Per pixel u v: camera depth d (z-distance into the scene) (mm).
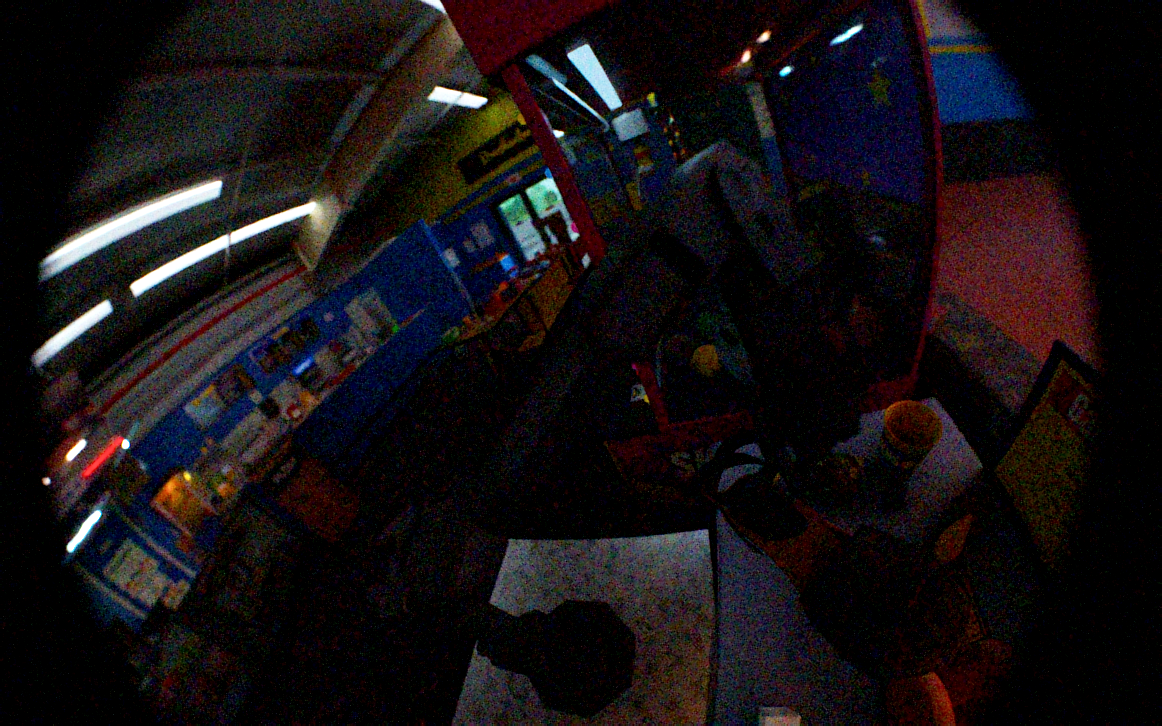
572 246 3785
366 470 3195
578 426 152
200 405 2948
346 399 3245
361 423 3377
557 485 1835
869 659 81
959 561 162
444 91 3474
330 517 2219
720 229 123
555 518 1634
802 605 141
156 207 1231
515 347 4089
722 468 257
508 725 323
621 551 543
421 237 4960
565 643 366
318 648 1299
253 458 3342
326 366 5278
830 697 170
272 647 1195
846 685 170
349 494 2459
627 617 431
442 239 6689
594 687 342
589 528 1489
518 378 3275
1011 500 152
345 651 1251
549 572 566
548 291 2907
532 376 3174
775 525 209
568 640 372
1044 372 111
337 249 5481
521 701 357
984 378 290
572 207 459
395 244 5170
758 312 144
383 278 5778
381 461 3200
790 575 171
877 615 92
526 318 2454
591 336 141
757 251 123
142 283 1604
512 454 165
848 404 101
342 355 5339
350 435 3206
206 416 3015
